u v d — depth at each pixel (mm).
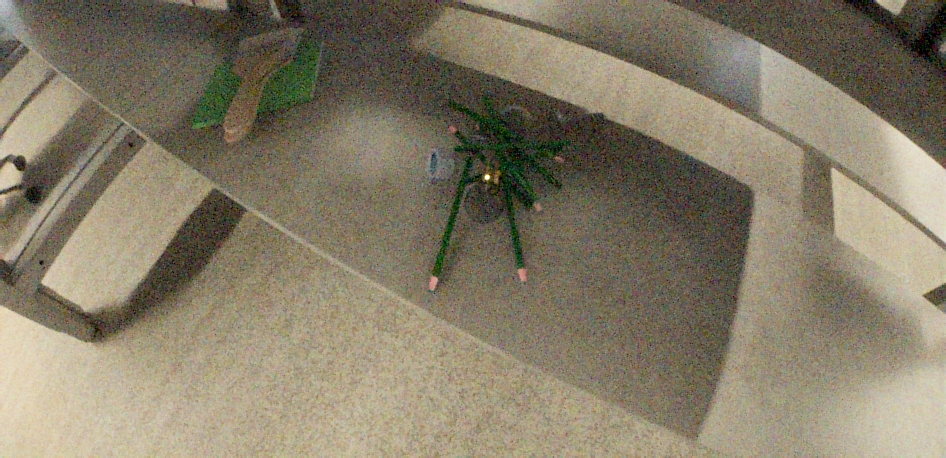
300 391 639
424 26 1143
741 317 409
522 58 1059
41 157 960
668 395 371
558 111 559
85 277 730
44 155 964
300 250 772
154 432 577
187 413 603
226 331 686
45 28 1000
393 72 603
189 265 753
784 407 354
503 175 472
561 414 626
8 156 852
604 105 970
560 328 409
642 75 1039
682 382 377
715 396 367
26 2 1502
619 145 529
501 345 401
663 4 743
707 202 486
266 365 659
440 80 591
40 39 941
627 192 491
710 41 680
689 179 503
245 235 789
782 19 313
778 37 332
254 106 553
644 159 518
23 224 813
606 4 724
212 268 750
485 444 604
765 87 618
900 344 374
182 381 632
